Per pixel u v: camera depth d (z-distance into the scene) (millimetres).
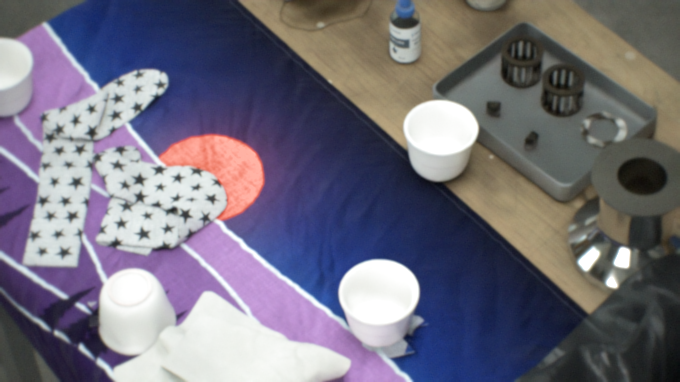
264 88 1923
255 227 1798
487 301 1728
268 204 1817
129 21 1997
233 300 1740
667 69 3010
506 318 1715
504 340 1698
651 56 3031
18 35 3119
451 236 1782
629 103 1871
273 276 1758
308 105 1904
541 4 1992
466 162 1814
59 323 1732
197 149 1870
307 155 1858
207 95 1919
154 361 1690
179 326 1716
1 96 1865
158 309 1682
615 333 1679
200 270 1766
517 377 1670
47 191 1835
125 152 1865
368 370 1681
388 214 1804
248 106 1907
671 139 1856
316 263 1767
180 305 1739
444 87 1894
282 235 1791
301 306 1733
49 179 1840
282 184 1834
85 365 1706
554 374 1612
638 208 1658
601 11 3106
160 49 1966
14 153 1875
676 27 3074
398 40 1910
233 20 1991
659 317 1637
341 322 1719
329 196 1821
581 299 1728
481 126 1838
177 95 1921
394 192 1822
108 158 1843
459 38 1962
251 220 1805
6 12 3158
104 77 1942
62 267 1774
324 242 1783
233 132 1883
